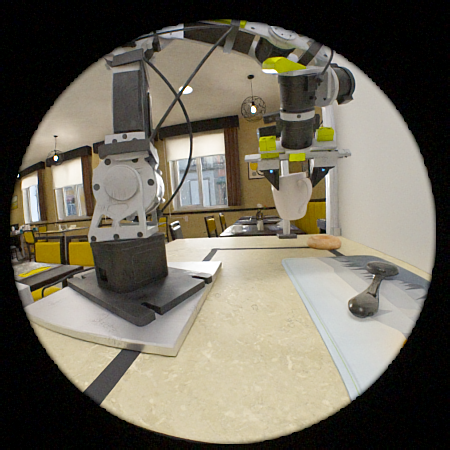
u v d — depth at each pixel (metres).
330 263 0.337
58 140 3.681
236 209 4.071
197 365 0.137
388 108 0.297
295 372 0.123
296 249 0.469
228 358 0.142
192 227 4.329
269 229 1.734
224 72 2.307
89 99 2.474
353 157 0.480
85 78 1.934
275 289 0.259
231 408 0.100
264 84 2.616
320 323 0.171
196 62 2.067
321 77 0.227
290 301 0.224
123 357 0.144
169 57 1.921
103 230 0.223
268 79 2.489
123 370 0.130
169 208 4.349
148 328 0.168
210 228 2.730
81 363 0.132
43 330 0.169
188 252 0.511
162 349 0.145
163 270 0.271
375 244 0.406
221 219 3.540
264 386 0.114
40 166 4.742
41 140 3.386
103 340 0.156
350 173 0.506
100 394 0.104
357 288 0.231
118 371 0.128
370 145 0.393
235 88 2.706
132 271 0.227
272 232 1.546
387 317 0.161
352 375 0.107
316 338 0.155
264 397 0.106
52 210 5.062
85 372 0.123
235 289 0.268
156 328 0.168
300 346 0.148
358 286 0.236
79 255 1.262
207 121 3.744
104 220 4.741
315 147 0.318
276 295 0.242
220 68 2.218
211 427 0.087
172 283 0.249
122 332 0.161
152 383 0.119
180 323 0.175
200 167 4.308
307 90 0.243
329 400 0.095
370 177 0.410
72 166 4.665
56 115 2.619
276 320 0.188
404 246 0.307
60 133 3.367
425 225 0.249
